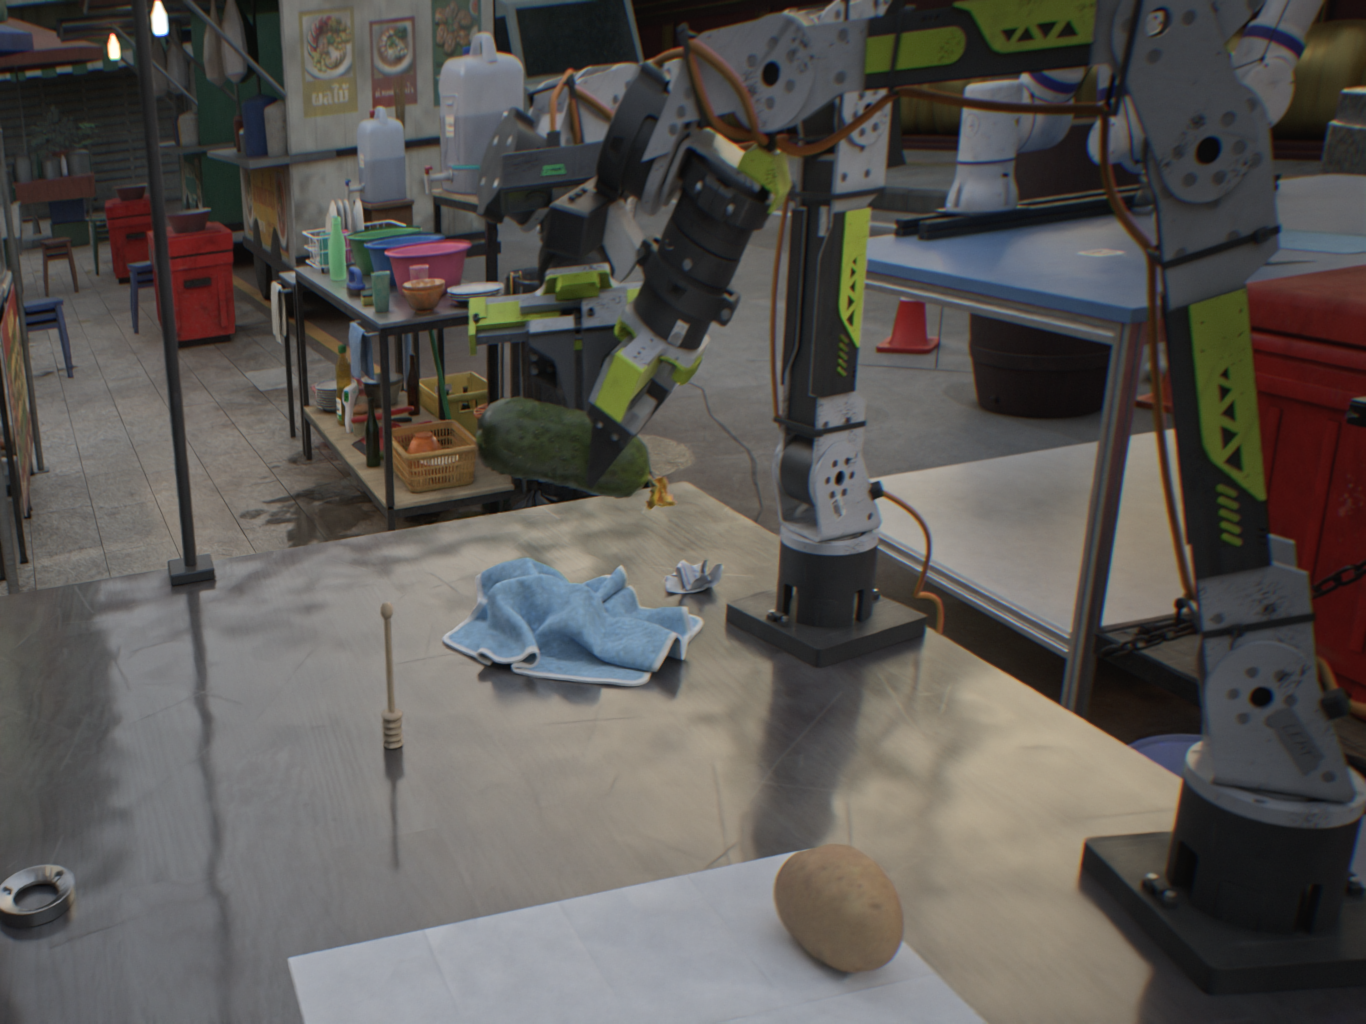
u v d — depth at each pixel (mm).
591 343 994
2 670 1394
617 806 1008
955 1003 767
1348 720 2151
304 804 1063
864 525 1206
